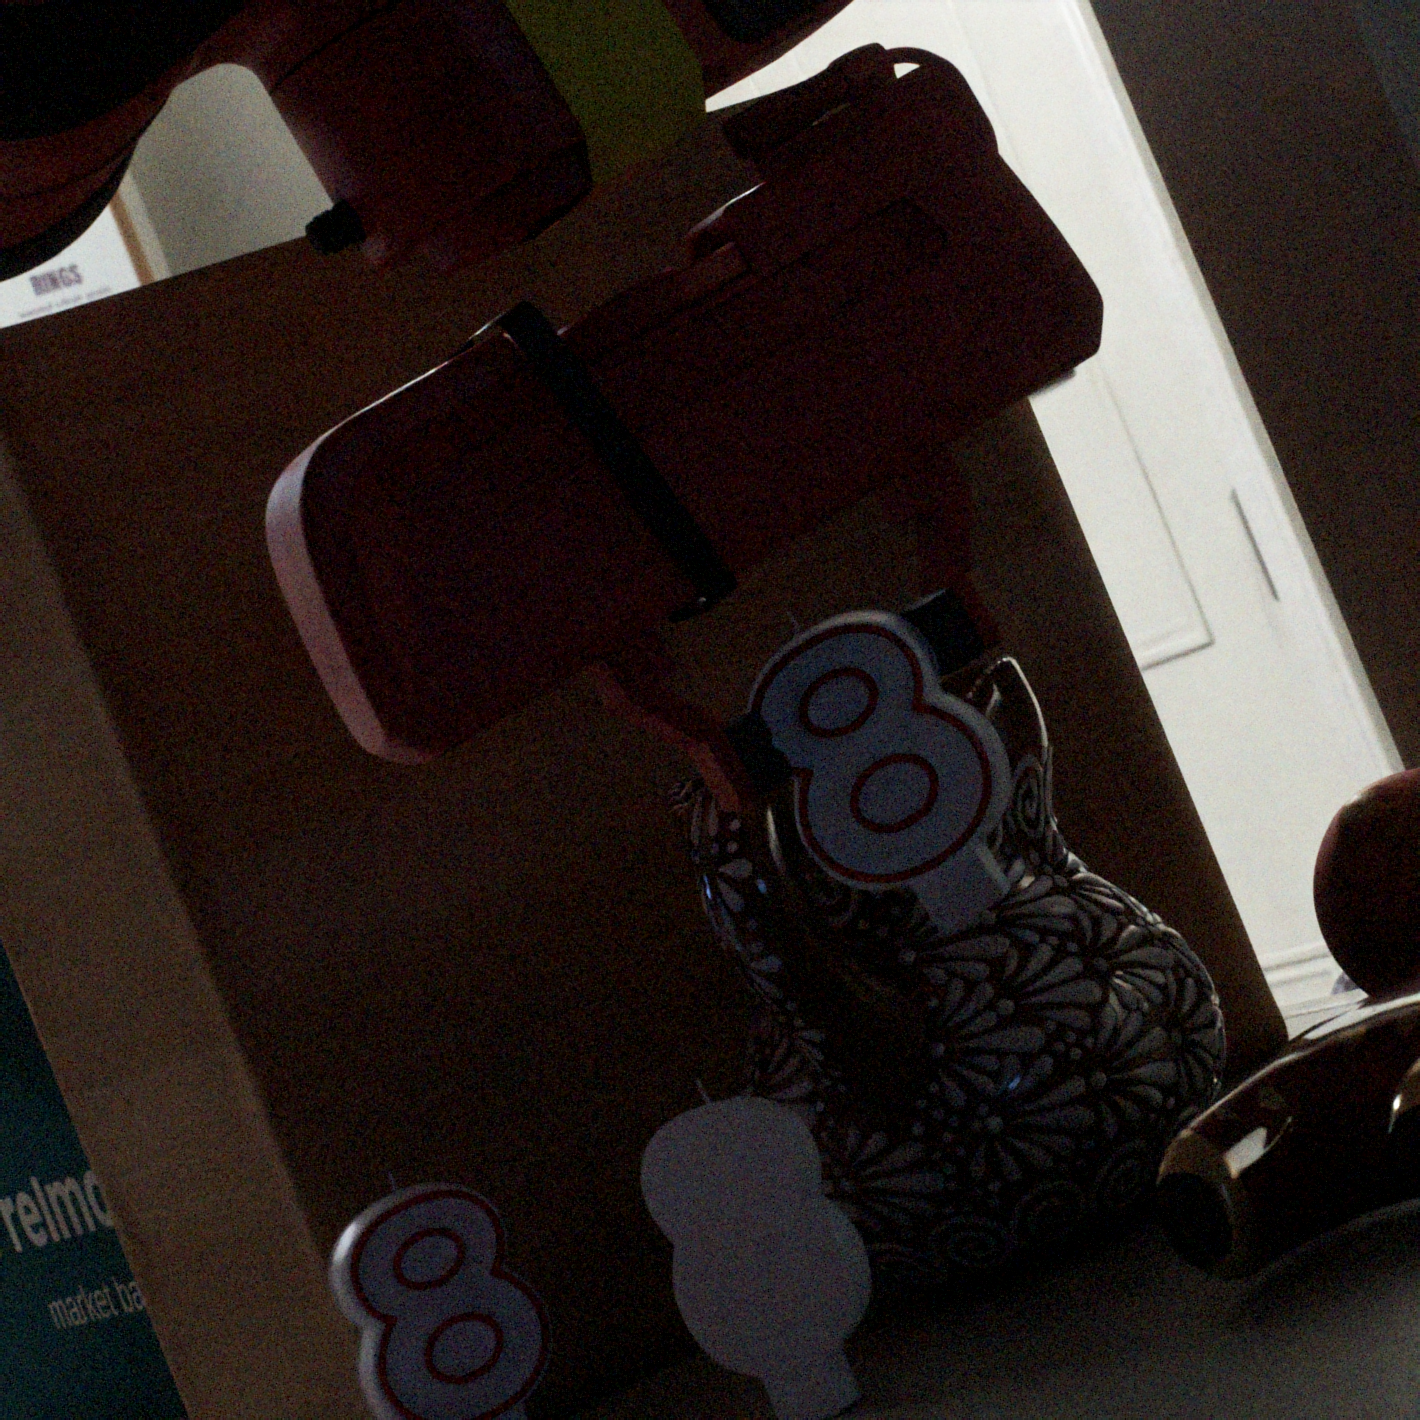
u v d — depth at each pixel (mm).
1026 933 984
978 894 907
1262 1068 876
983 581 1193
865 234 911
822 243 904
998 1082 962
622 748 1122
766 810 947
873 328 906
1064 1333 892
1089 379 3724
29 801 1143
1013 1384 857
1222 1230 840
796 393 897
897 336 907
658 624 1137
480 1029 1081
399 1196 1015
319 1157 1050
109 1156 1185
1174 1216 847
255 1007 1052
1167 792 1205
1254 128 1169
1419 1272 801
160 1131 1137
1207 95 1182
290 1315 1093
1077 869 1018
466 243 877
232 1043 1060
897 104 931
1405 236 1131
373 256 884
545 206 870
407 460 859
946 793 907
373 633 850
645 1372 1081
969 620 913
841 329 903
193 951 1064
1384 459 1167
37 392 1063
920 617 912
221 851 1057
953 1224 968
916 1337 966
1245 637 3656
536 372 872
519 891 1096
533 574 868
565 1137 1086
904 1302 1026
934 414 907
